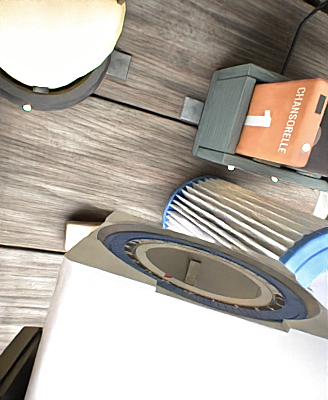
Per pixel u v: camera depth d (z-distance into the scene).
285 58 0.410
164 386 0.078
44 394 0.079
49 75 0.198
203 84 0.383
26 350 0.096
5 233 0.352
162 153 0.388
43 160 0.346
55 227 0.368
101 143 0.362
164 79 0.367
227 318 0.076
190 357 0.077
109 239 0.113
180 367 0.077
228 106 0.338
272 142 0.289
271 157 0.287
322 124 0.318
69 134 0.348
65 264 0.076
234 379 0.077
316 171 0.316
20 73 0.197
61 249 0.376
